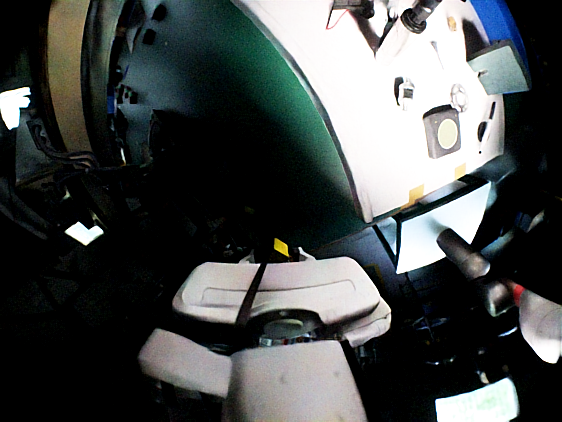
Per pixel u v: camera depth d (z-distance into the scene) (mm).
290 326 64
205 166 350
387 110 127
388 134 149
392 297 1604
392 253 471
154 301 2213
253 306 71
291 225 380
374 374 1016
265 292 87
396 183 190
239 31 104
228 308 62
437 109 78
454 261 162
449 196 192
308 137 230
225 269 108
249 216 413
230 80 186
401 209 237
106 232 216
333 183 270
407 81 75
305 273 106
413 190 178
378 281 1440
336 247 1307
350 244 1223
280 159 277
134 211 2614
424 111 95
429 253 291
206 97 219
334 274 102
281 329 65
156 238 2872
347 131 169
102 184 121
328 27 68
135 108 263
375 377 949
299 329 67
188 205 506
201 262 923
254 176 323
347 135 172
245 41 122
